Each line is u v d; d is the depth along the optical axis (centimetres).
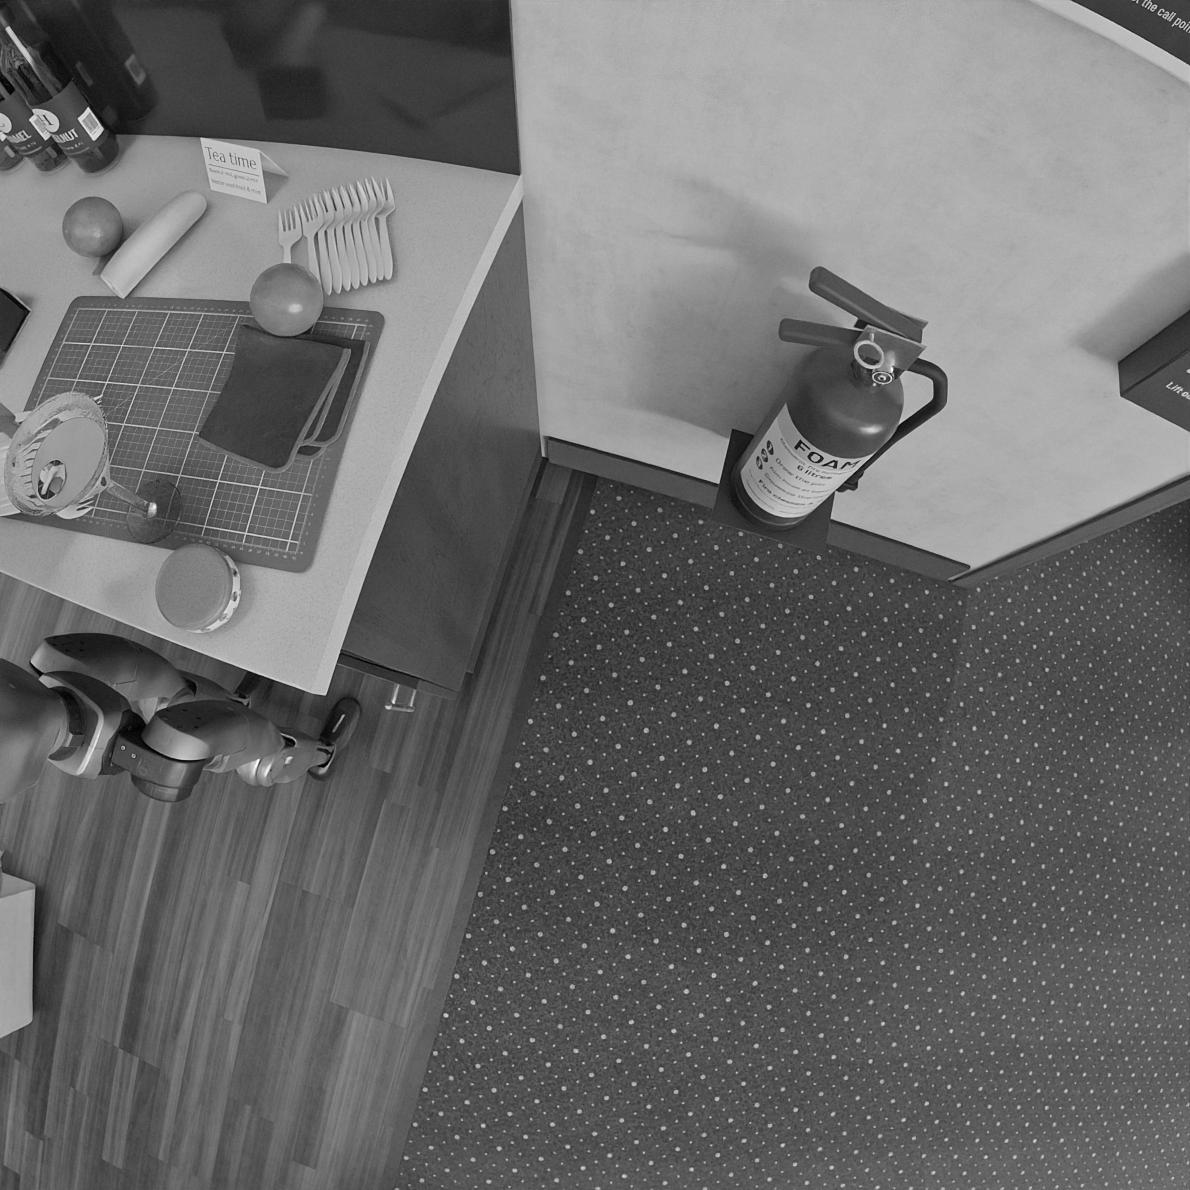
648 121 60.6
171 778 75.3
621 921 138.8
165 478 62.0
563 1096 129.3
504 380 98.9
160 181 70.9
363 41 55.5
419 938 135.8
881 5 41.0
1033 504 110.3
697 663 151.6
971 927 140.7
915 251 66.6
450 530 94.2
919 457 109.5
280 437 62.6
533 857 141.0
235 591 58.0
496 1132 126.5
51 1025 123.5
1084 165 47.4
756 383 104.3
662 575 155.5
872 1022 135.2
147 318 65.9
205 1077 124.6
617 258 84.1
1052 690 154.1
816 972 137.7
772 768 147.4
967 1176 125.9
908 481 118.9
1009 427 91.6
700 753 147.4
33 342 65.3
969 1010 136.2
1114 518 102.1
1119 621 159.2
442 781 143.5
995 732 151.2
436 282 68.3
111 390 63.9
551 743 146.4
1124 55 36.1
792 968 137.7
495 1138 126.1
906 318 65.7
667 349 102.4
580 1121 128.0
